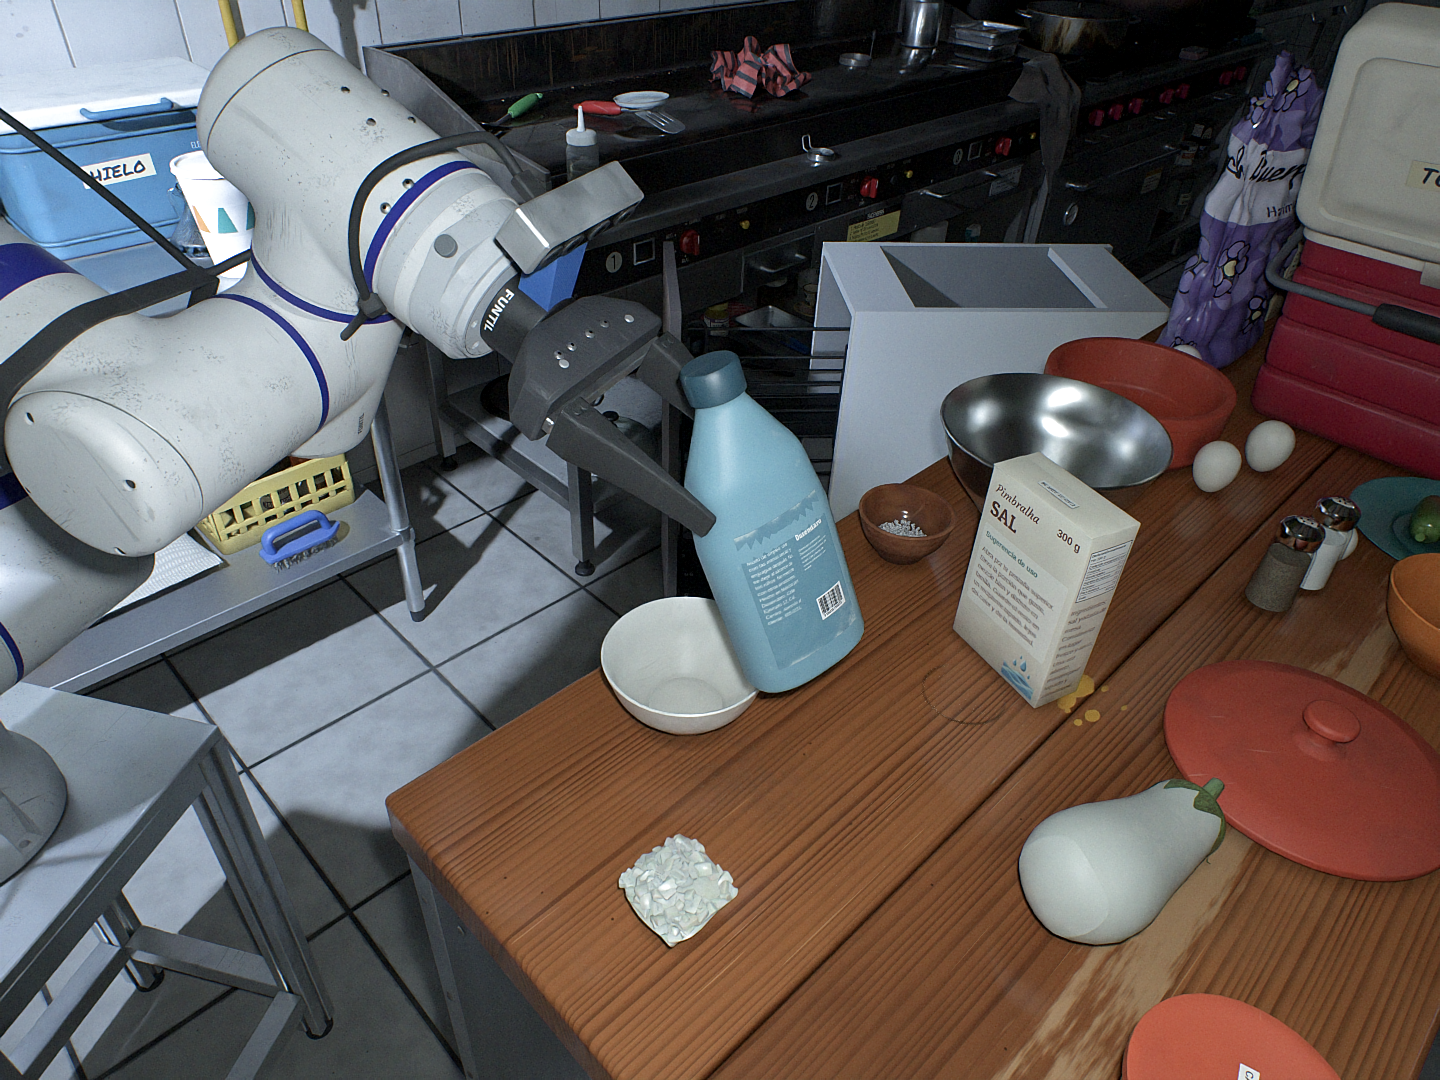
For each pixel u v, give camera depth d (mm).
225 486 532
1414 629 734
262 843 1176
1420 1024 539
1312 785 639
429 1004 1475
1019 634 709
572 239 489
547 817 626
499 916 570
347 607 2180
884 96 2404
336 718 1920
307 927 1567
